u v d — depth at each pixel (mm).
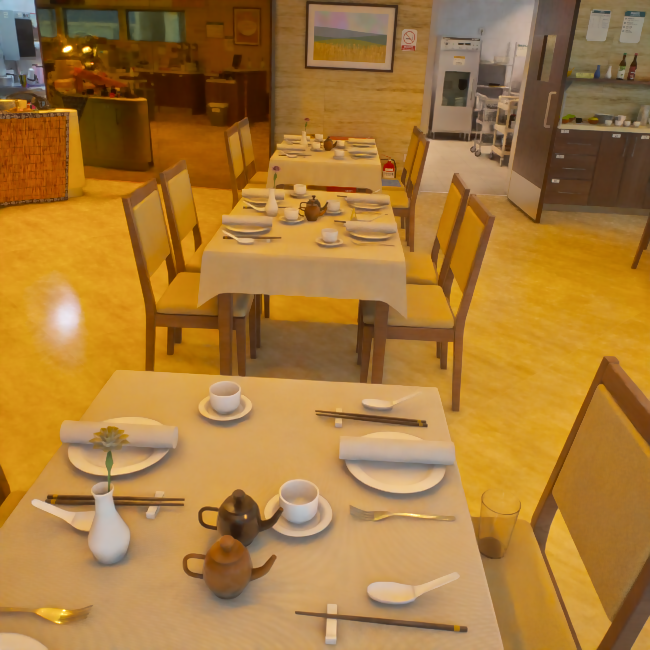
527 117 6455
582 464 1336
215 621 882
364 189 5035
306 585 948
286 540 1033
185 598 916
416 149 5023
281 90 6730
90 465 1164
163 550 1001
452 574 921
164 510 1086
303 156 4627
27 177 5873
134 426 1209
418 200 6826
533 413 2855
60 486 1132
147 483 1150
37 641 820
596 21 6328
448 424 2741
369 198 3194
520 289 4364
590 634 1766
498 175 8462
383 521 1084
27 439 2506
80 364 3099
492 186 7735
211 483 1158
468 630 885
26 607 888
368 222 2709
